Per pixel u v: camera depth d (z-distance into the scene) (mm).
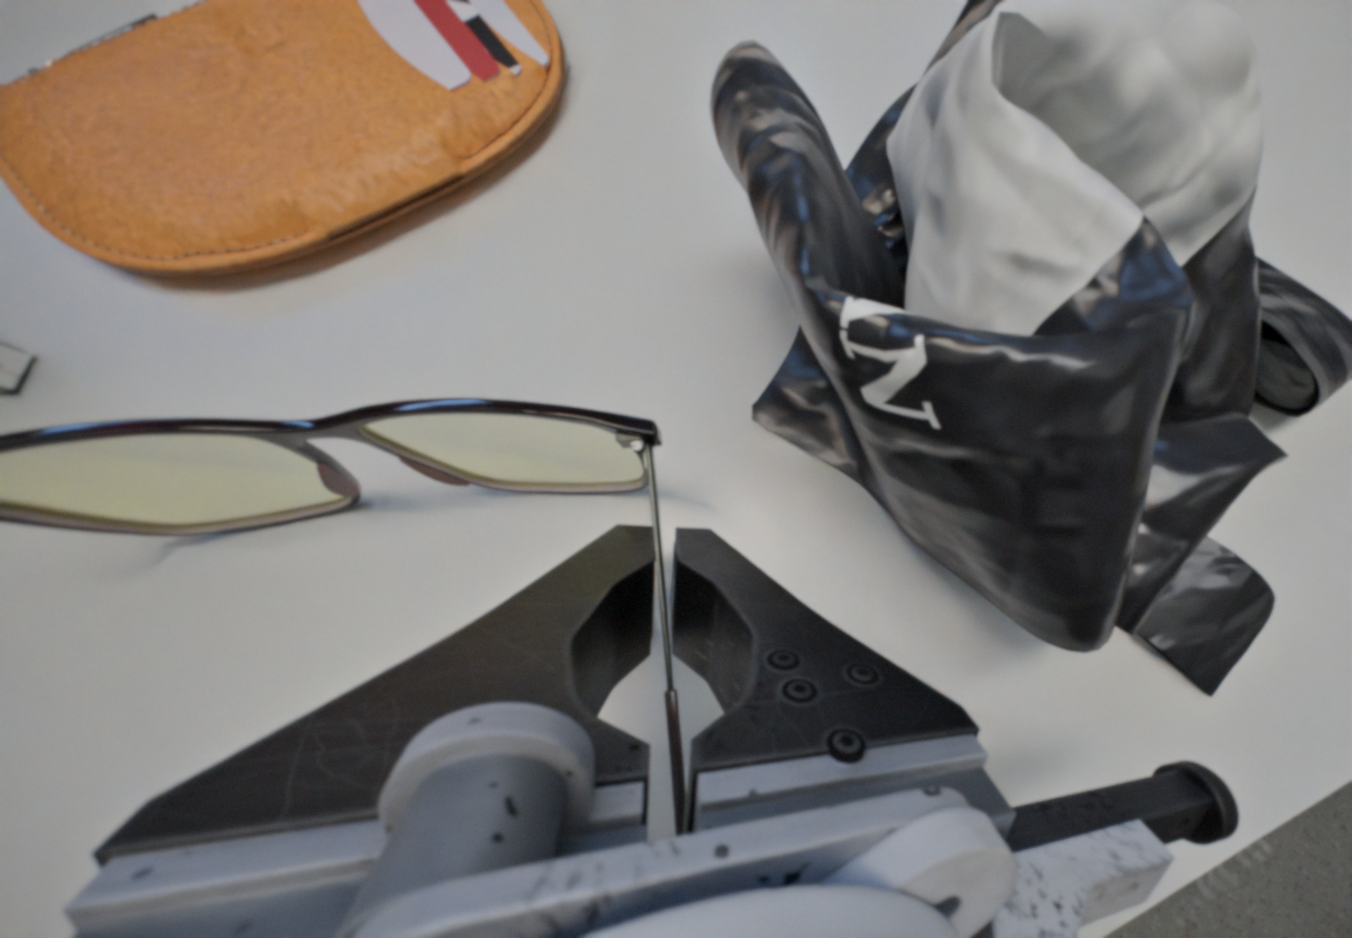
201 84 132
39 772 116
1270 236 190
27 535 123
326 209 133
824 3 179
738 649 92
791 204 85
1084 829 70
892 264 131
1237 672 160
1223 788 81
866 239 114
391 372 140
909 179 119
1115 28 76
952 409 78
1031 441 78
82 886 114
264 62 134
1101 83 80
